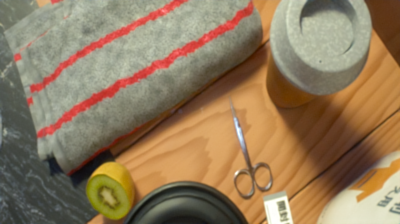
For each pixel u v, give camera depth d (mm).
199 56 331
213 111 360
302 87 255
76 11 340
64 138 327
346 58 239
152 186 347
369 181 283
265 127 356
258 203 342
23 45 366
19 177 349
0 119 358
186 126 357
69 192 346
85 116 325
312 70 240
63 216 341
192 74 336
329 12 256
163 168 350
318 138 353
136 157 352
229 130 356
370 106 359
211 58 334
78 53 338
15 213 342
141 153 353
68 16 346
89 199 320
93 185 313
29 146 355
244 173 348
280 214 339
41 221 341
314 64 238
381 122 356
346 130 354
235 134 355
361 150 350
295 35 242
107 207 320
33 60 350
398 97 360
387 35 487
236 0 339
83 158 335
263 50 372
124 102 329
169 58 333
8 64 371
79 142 328
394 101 359
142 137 357
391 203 229
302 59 240
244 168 349
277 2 382
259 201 343
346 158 349
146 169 350
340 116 357
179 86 338
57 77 343
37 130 344
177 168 350
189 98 363
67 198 344
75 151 329
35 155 353
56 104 338
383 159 300
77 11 340
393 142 351
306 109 359
